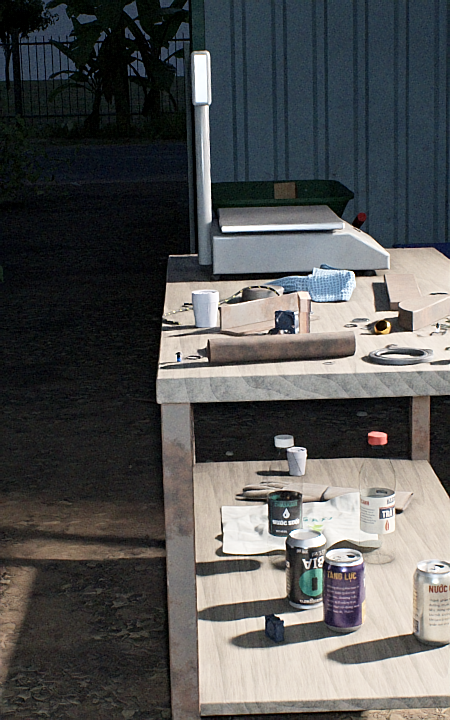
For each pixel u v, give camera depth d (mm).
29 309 6512
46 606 2908
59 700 2474
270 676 1983
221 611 2223
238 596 2284
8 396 4788
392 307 2237
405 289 2350
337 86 6448
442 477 3729
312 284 2358
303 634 2125
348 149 6510
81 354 5457
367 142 6497
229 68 6421
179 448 1825
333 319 2177
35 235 9405
